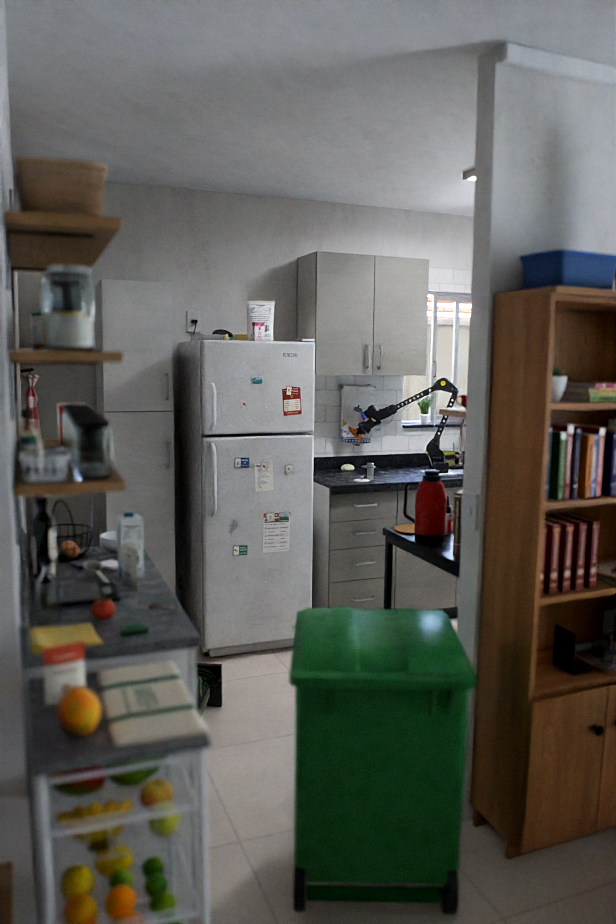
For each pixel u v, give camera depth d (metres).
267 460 3.807
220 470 3.721
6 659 1.552
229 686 3.567
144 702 1.529
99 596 2.053
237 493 3.770
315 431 4.605
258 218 4.307
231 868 2.264
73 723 1.368
